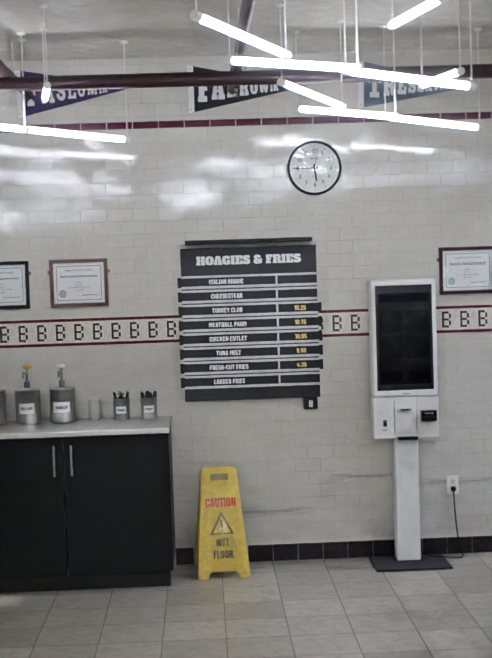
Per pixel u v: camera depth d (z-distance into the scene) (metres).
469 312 7.280
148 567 6.742
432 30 6.574
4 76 6.244
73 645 5.801
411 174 7.229
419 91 7.201
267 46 4.513
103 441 6.698
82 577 6.802
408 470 7.139
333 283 7.246
